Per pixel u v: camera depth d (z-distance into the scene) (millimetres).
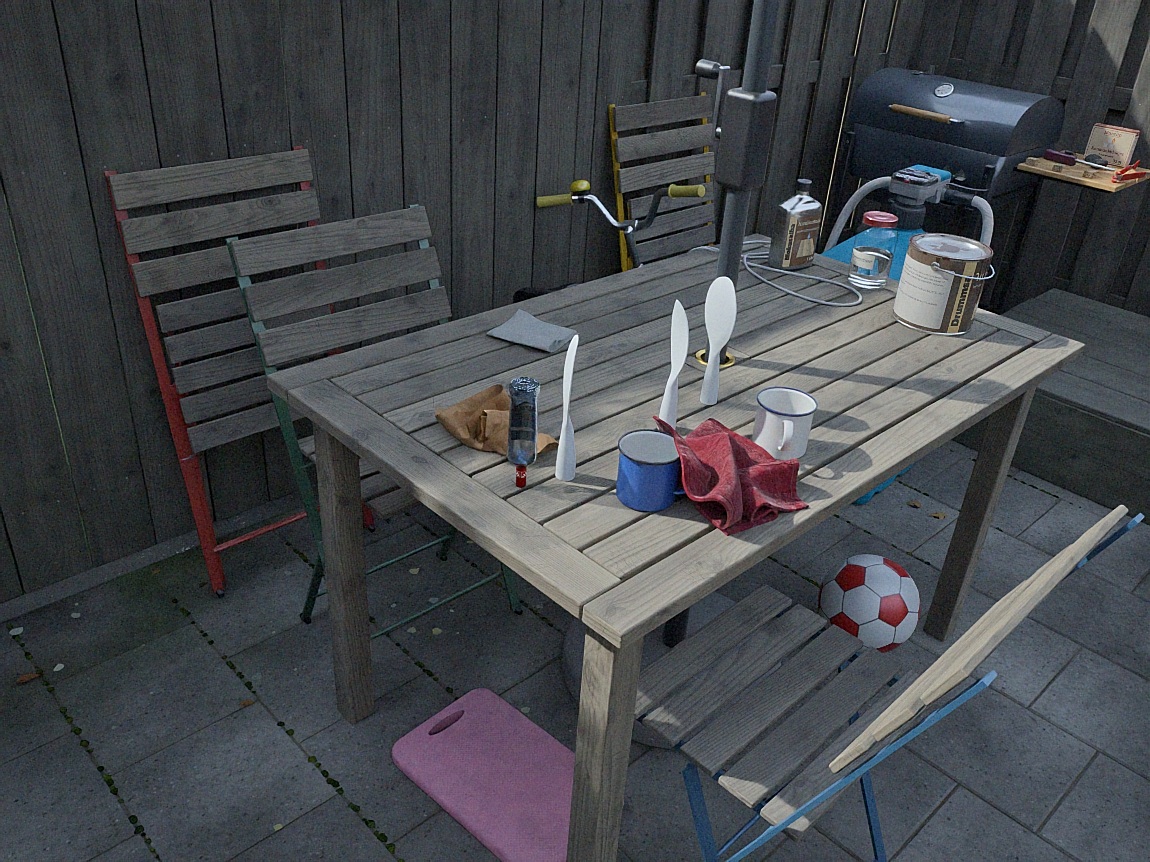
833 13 3274
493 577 2165
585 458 1389
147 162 1906
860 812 1786
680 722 1312
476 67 2356
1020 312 3318
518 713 1906
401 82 2230
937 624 2205
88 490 2096
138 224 1893
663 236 3119
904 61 3712
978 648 918
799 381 1652
